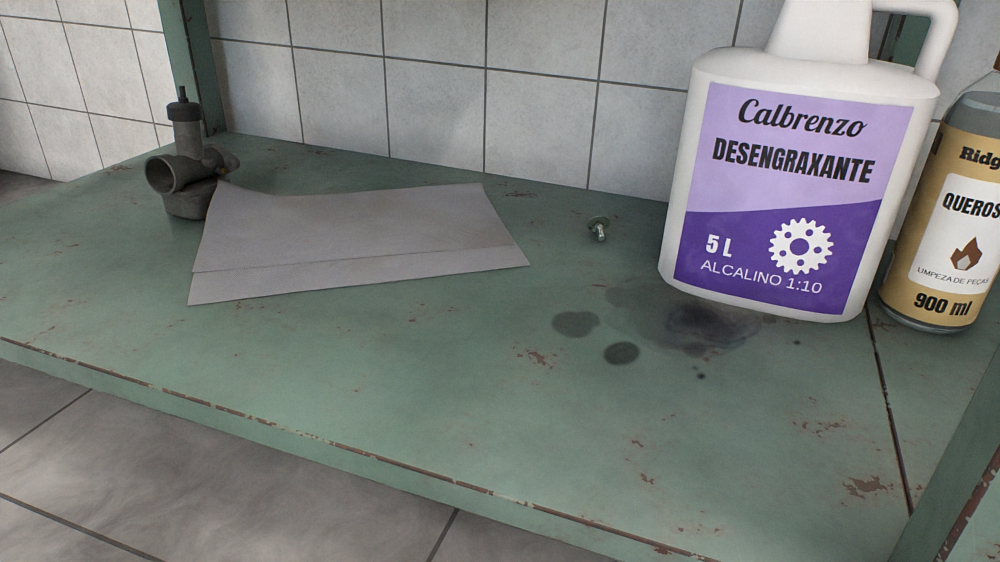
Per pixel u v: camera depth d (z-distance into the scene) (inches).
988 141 19.23
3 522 22.43
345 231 27.74
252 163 34.80
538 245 27.42
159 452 25.55
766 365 20.61
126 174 32.88
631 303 23.61
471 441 17.27
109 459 25.14
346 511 23.39
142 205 29.66
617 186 33.82
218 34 37.98
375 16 34.07
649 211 30.92
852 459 17.12
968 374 20.53
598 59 31.16
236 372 19.44
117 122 44.12
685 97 30.58
